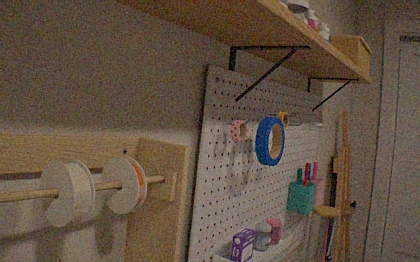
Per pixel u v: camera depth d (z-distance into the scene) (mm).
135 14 534
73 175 339
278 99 949
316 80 1307
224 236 735
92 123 471
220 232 720
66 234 432
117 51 506
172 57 610
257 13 486
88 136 457
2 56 362
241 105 776
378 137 1751
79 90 452
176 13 535
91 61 468
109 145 482
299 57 821
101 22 480
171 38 607
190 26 617
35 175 397
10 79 371
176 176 479
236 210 775
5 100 366
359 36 1016
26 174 387
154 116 576
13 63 374
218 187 707
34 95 397
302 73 1135
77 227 447
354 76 1063
